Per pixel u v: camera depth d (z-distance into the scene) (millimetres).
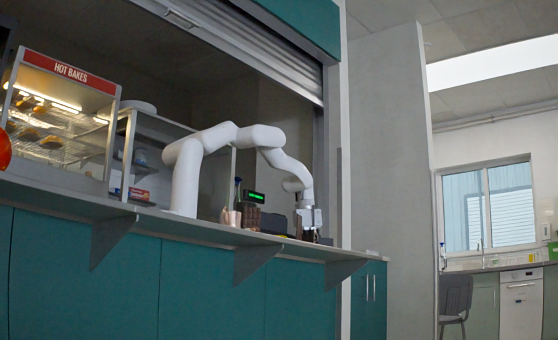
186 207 1689
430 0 3392
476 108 5228
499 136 5177
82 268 1532
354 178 3679
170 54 4301
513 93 4785
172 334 1778
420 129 3425
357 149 3722
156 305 1747
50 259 1442
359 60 3901
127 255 1687
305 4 2831
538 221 4675
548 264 3963
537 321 3902
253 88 4590
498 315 4187
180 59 4392
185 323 1838
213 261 2014
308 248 2091
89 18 3680
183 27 2142
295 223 2208
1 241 1310
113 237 1494
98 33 3927
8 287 1302
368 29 3844
